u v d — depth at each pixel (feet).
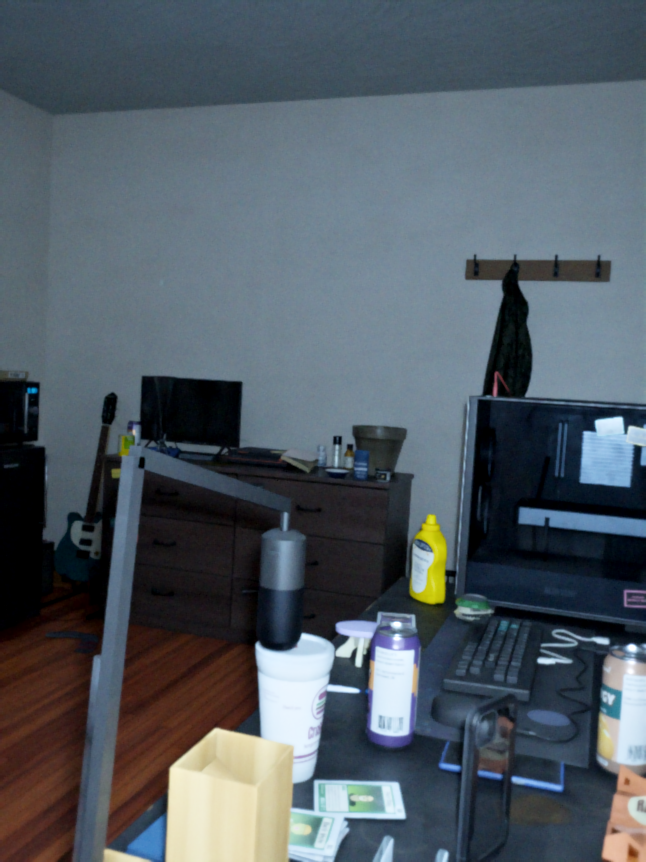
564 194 11.731
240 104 13.297
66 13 10.192
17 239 13.867
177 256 13.807
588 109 11.569
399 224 12.537
